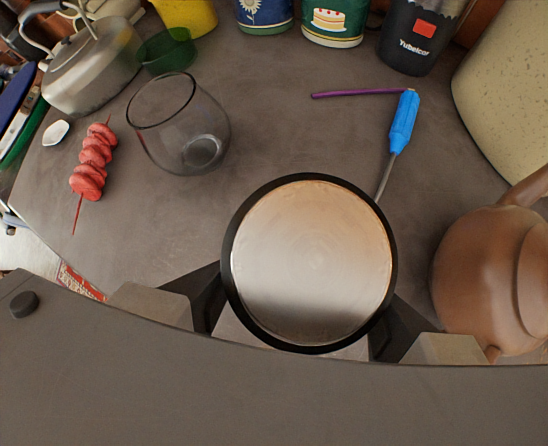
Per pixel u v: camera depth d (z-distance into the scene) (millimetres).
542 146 74
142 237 265
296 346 59
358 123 206
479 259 92
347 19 159
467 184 163
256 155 235
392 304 55
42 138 375
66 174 324
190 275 69
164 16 228
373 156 200
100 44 216
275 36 241
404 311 50
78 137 327
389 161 185
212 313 65
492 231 86
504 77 77
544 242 55
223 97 253
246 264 61
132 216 272
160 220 260
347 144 209
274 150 231
